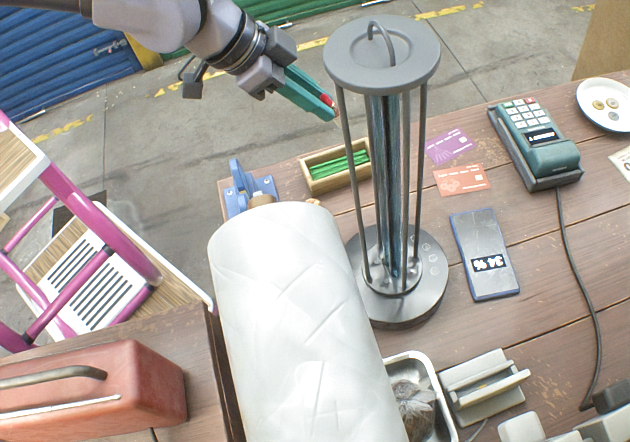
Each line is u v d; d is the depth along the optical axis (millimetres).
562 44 2148
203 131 2176
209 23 422
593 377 562
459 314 642
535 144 689
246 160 2044
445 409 557
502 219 704
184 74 512
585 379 567
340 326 232
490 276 651
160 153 2151
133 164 2146
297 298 234
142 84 2442
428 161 777
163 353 615
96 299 1496
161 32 405
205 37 438
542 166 674
